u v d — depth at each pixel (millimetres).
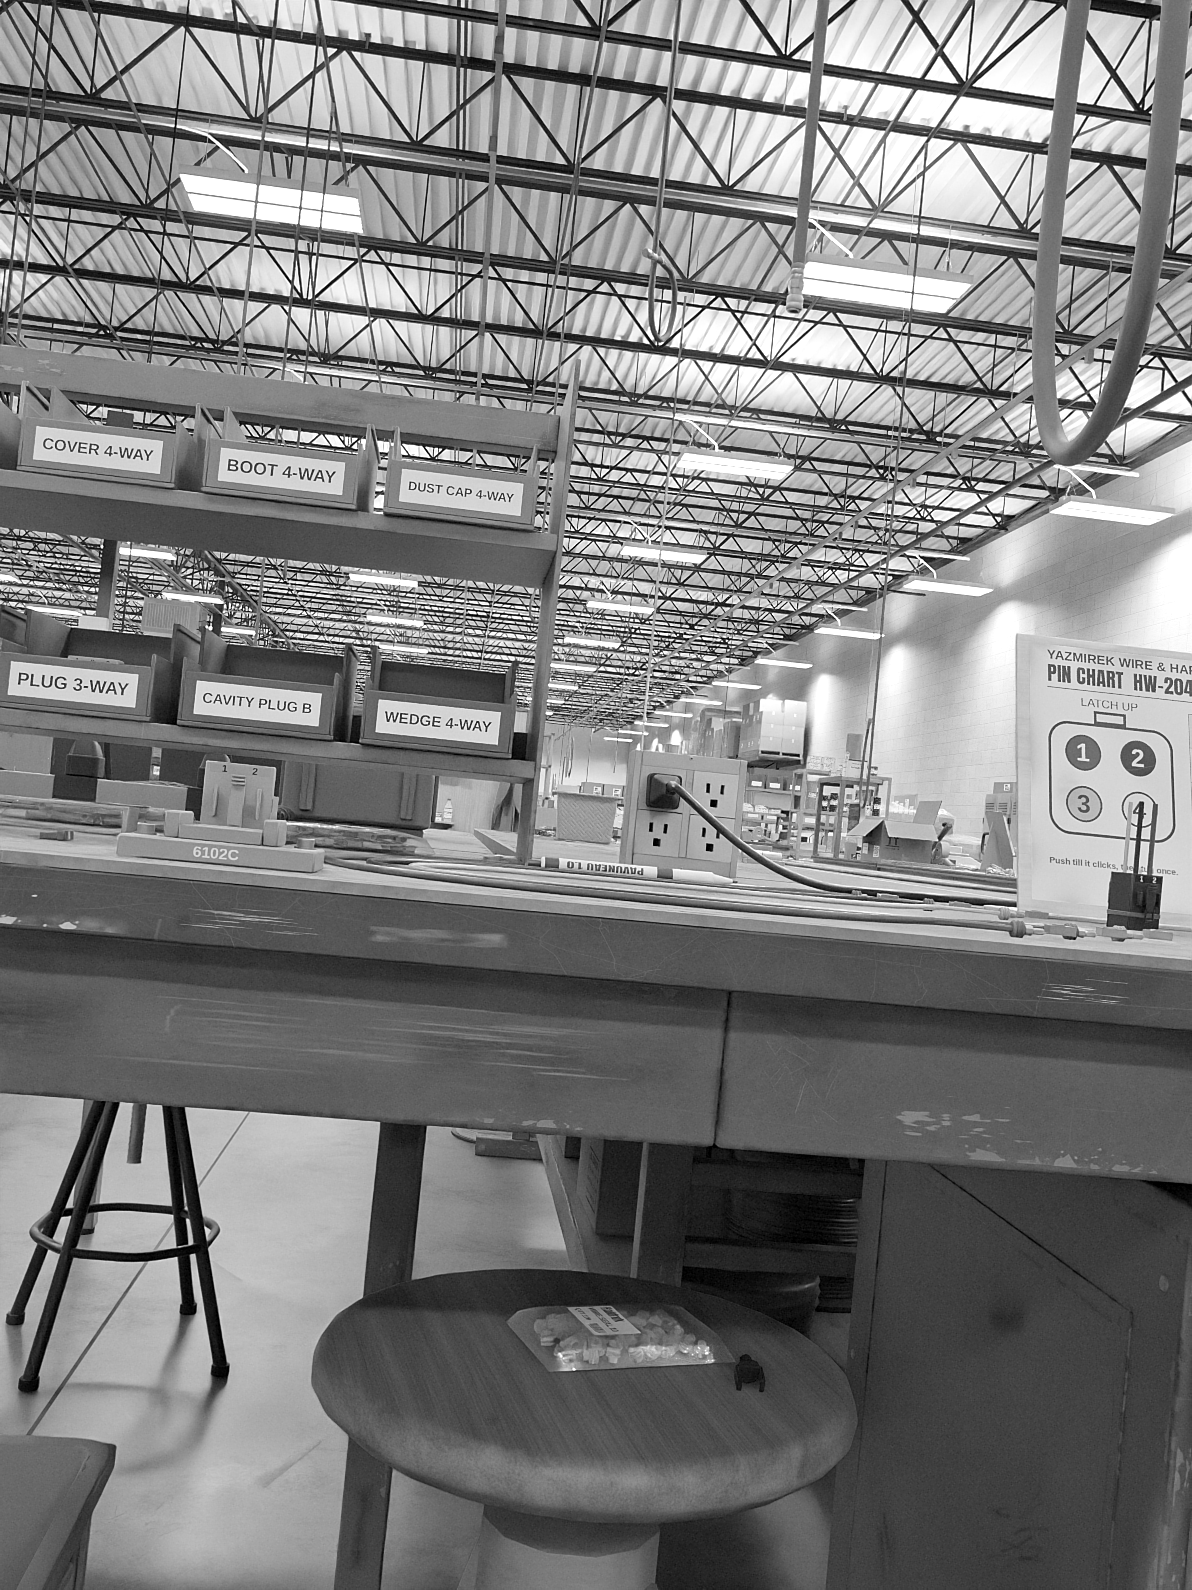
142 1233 2970
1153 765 1094
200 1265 2300
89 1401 2142
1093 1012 641
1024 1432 886
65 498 997
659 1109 656
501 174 10119
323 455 997
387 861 848
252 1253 2910
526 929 616
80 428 983
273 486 993
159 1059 633
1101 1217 815
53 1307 2192
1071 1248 848
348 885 608
